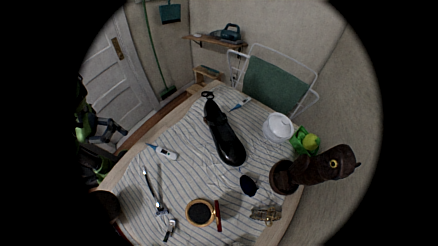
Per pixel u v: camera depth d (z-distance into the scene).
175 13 0.666
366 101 0.127
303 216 0.161
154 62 0.930
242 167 0.274
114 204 0.113
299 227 0.142
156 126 0.316
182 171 0.248
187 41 1.113
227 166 0.272
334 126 0.253
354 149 0.132
